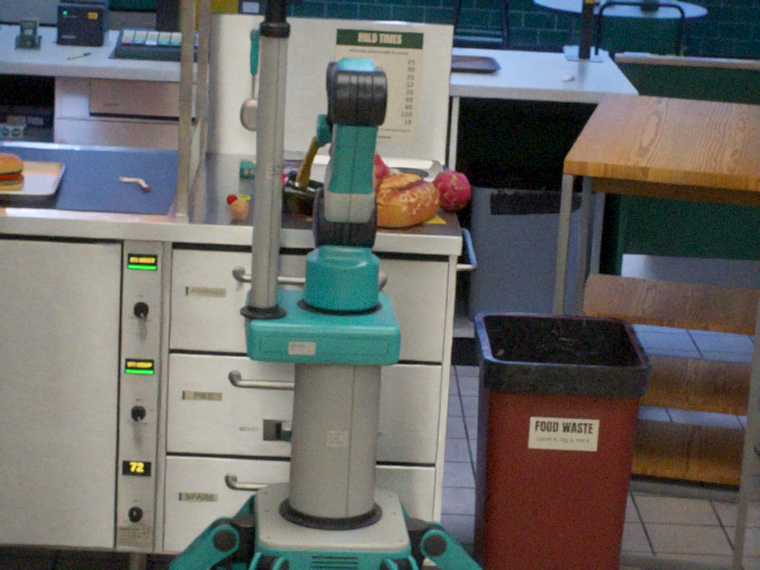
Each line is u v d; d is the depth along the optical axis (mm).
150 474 4730
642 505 5740
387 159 5270
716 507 5756
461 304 7110
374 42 5272
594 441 4803
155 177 5005
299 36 5265
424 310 4649
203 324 4646
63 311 4641
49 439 4712
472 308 6879
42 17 9423
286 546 4197
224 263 4614
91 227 4577
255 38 5234
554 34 13326
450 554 4385
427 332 4661
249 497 4537
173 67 6588
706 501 5797
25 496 4744
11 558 5147
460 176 4811
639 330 7435
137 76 6560
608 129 5522
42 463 4725
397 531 4288
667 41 9519
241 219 4637
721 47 13368
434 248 4604
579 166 5098
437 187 4808
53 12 9414
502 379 4746
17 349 4660
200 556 4343
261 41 4053
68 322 4647
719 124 5686
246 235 4588
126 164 5130
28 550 5201
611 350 5151
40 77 7233
